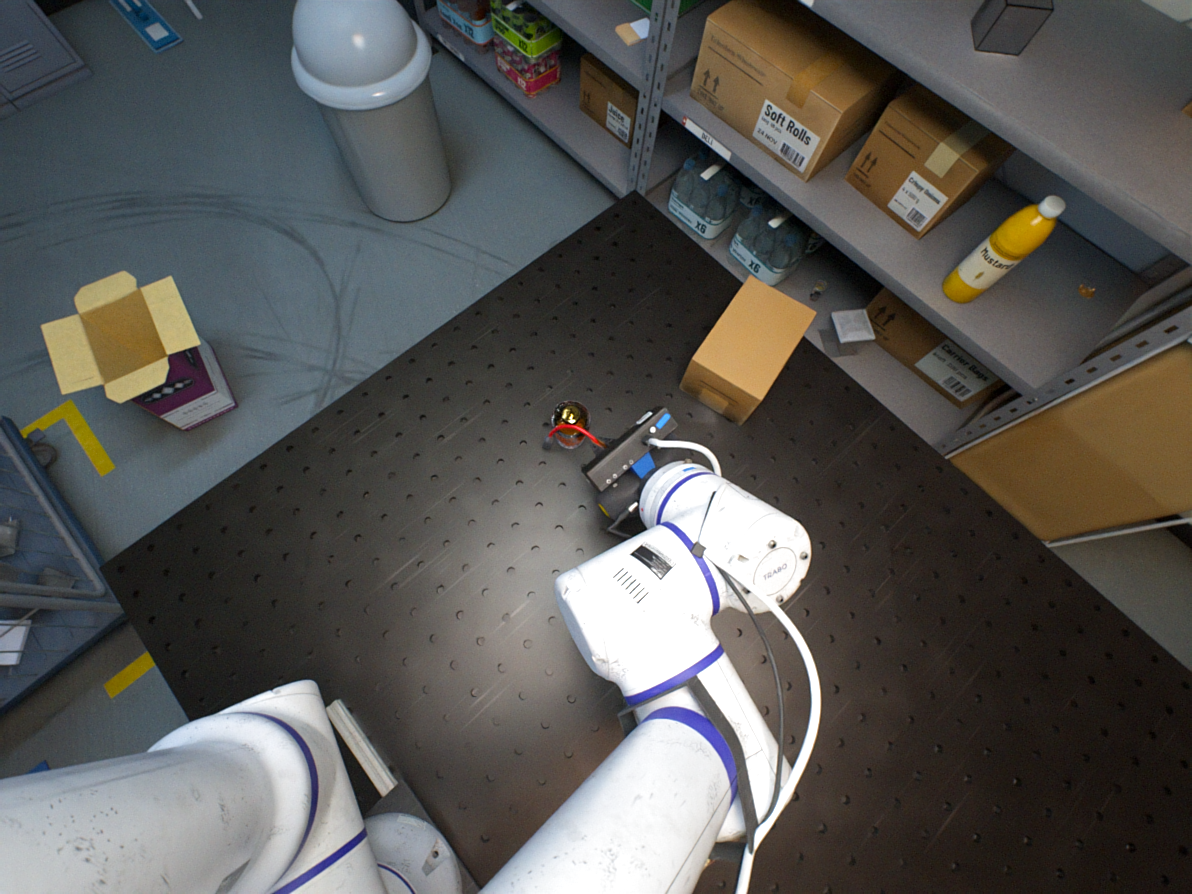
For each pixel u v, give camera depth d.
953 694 0.840
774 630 0.866
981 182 1.269
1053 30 0.998
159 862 0.291
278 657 0.838
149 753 0.372
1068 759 0.813
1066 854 0.773
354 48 1.430
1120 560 1.630
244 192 2.023
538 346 1.028
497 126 2.158
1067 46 0.984
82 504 1.623
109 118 2.131
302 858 0.510
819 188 1.377
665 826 0.317
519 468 0.947
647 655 0.469
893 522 0.929
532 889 0.254
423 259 1.940
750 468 0.956
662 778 0.350
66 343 1.418
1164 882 0.769
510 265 1.939
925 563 0.906
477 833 0.767
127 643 1.497
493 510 0.921
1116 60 0.975
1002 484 1.587
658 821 0.317
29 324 1.821
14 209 1.976
